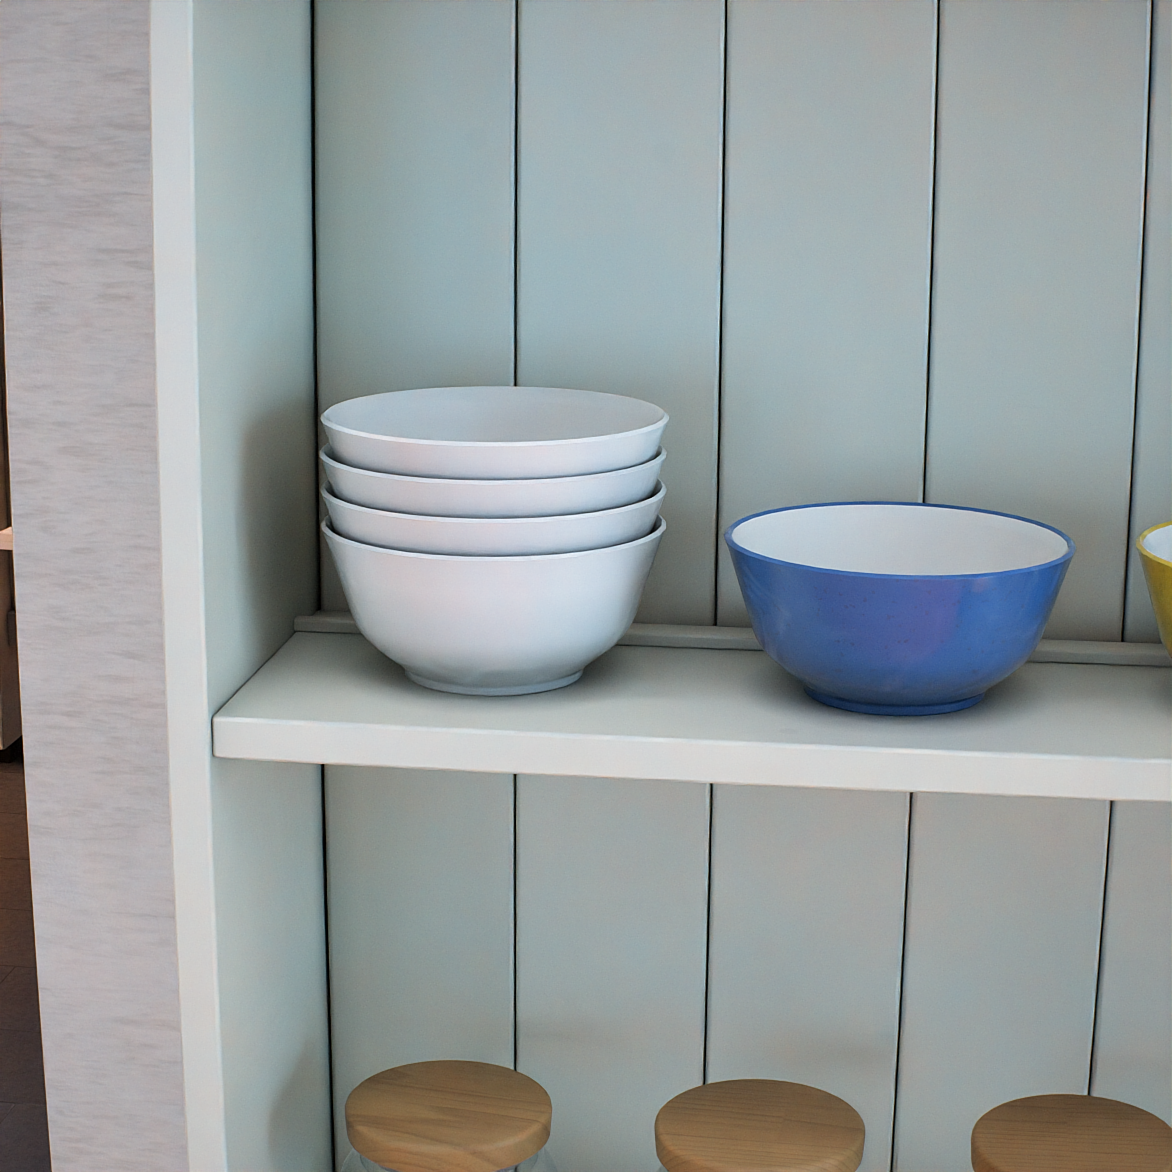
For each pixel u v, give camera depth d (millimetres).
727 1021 1155
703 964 1150
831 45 1044
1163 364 1056
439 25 1065
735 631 1099
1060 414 1067
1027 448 1073
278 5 1018
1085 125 1037
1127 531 1076
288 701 984
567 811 1141
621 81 1060
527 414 1069
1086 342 1058
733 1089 1086
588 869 1147
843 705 976
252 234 995
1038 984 1130
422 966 1170
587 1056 1169
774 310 1074
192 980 985
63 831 1200
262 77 998
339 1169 1202
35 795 1197
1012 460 1075
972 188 1050
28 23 1108
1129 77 1029
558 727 951
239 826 1011
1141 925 1116
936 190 1053
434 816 1151
